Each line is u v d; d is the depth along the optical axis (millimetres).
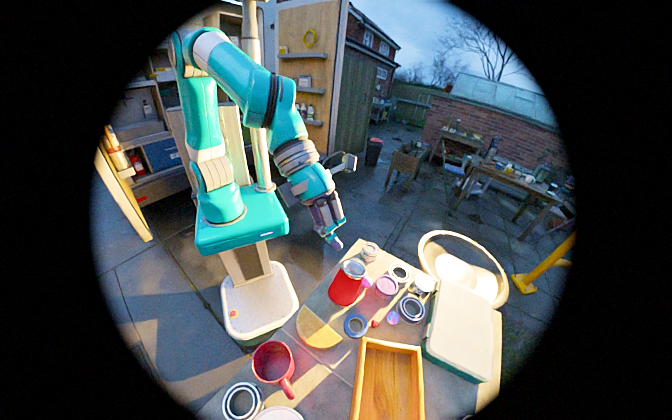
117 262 1283
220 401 308
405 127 7763
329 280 589
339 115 2812
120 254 1350
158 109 1418
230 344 1007
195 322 1069
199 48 217
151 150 1415
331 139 1985
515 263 1783
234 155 653
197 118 352
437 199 2744
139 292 1137
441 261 905
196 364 882
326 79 1616
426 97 7440
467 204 2742
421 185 3075
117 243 1434
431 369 398
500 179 1986
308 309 479
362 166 3436
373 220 2151
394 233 2005
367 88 3006
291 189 233
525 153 3141
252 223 565
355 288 468
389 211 2335
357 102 2994
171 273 1315
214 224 539
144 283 1200
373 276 617
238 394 326
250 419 276
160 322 1016
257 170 668
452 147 4003
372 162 3456
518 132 3062
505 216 2596
